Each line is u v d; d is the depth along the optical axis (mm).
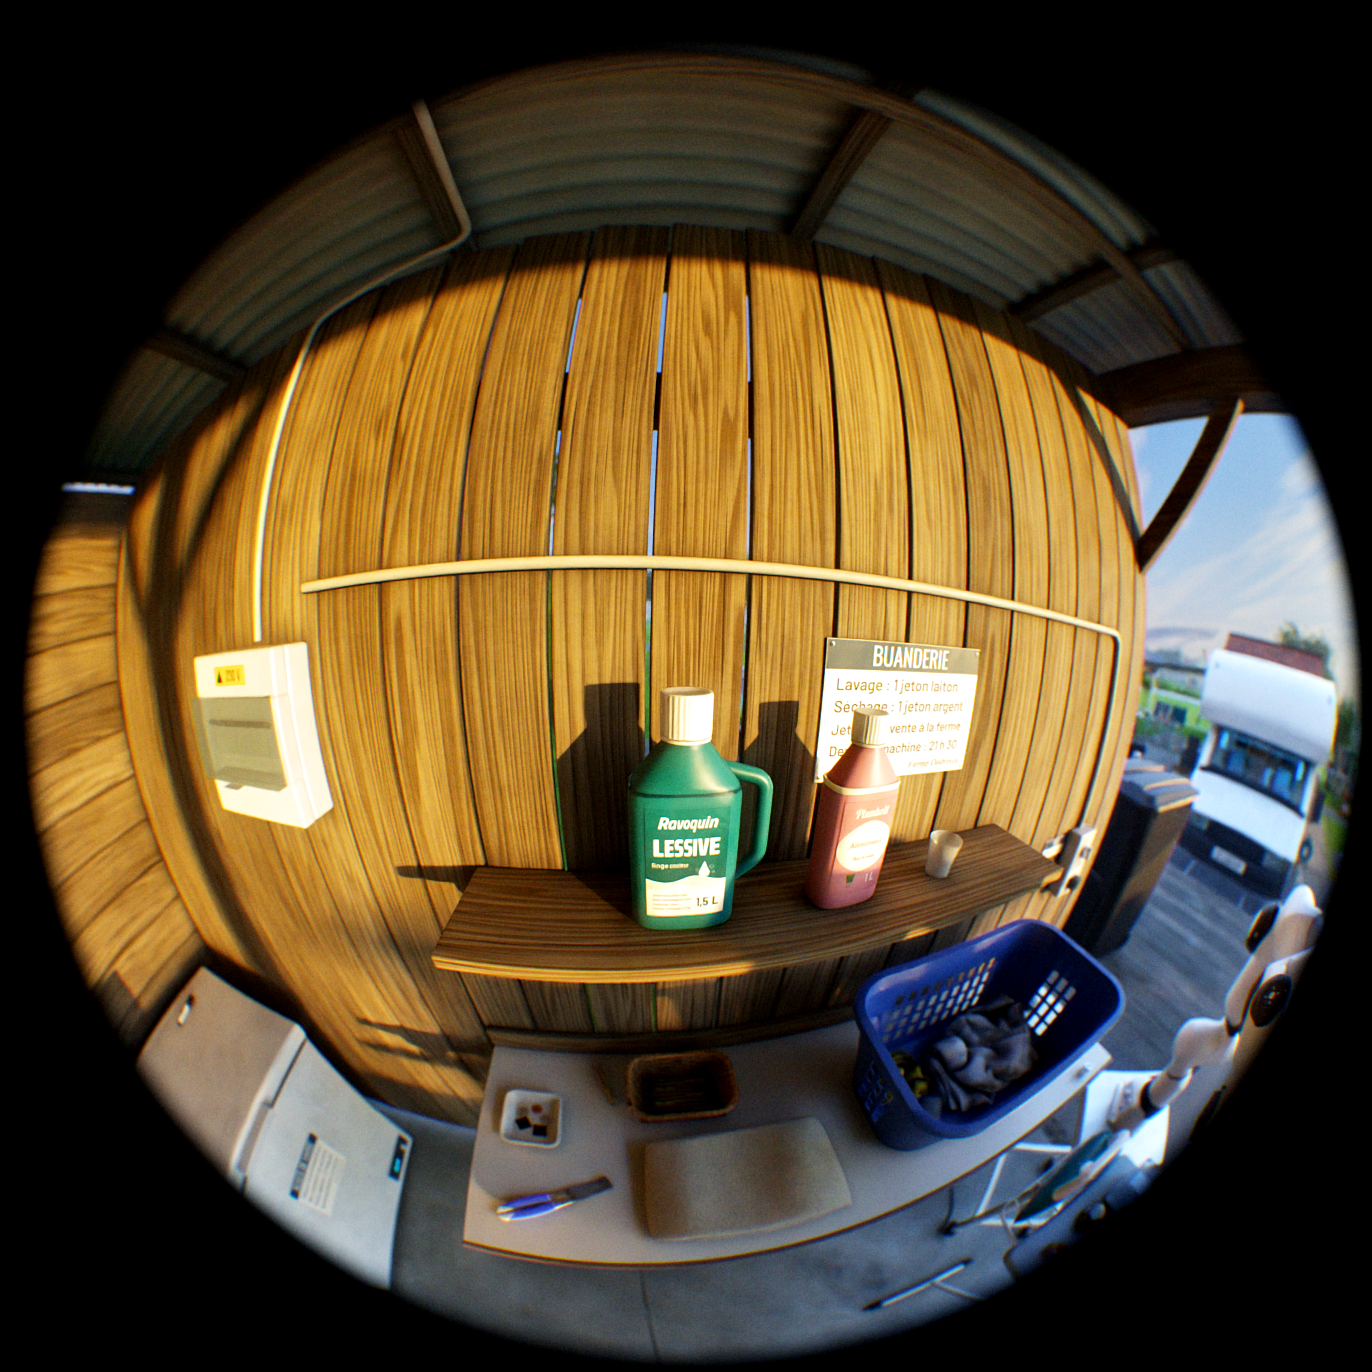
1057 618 573
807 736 560
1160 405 336
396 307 317
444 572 433
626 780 538
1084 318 387
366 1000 575
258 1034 344
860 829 449
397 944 552
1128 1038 673
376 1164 368
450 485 422
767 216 416
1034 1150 388
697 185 323
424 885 537
